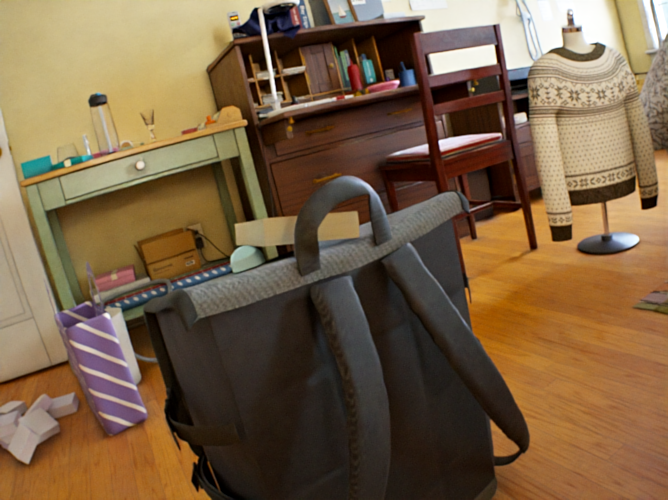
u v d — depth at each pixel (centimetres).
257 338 49.4
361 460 47.3
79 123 214.1
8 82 197.8
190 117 235.9
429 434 64.3
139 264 231.6
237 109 190.3
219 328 47.3
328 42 234.0
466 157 183.7
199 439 49.7
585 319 129.9
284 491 51.6
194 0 230.5
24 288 191.0
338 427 55.2
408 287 56.0
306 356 52.6
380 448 48.7
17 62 198.5
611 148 164.1
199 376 52.4
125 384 132.0
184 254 211.8
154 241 204.1
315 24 245.4
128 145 217.7
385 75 252.3
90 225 220.4
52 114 208.3
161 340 61.7
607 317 126.9
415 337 62.4
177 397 60.9
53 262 164.7
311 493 53.4
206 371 50.7
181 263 211.5
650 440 76.9
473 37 175.5
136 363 165.9
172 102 231.5
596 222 213.0
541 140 168.7
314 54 231.4
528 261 188.2
